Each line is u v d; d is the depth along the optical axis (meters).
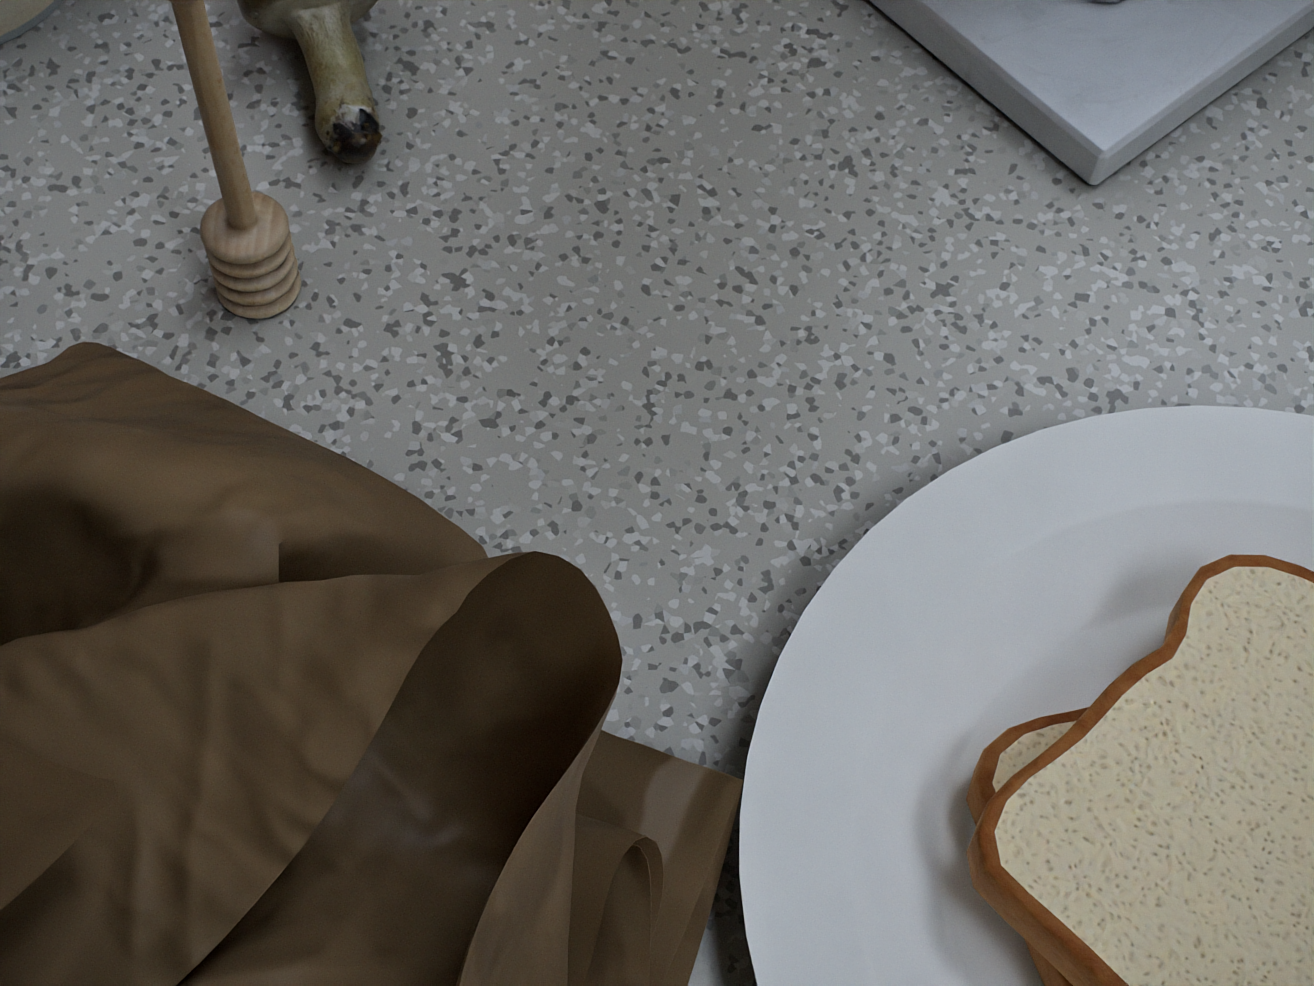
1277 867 0.382
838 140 0.508
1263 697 0.400
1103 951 0.373
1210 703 0.399
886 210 0.497
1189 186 0.503
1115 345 0.478
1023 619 0.433
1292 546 0.441
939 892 0.406
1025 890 0.378
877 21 0.529
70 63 0.513
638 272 0.485
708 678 0.430
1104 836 0.384
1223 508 0.441
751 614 0.438
